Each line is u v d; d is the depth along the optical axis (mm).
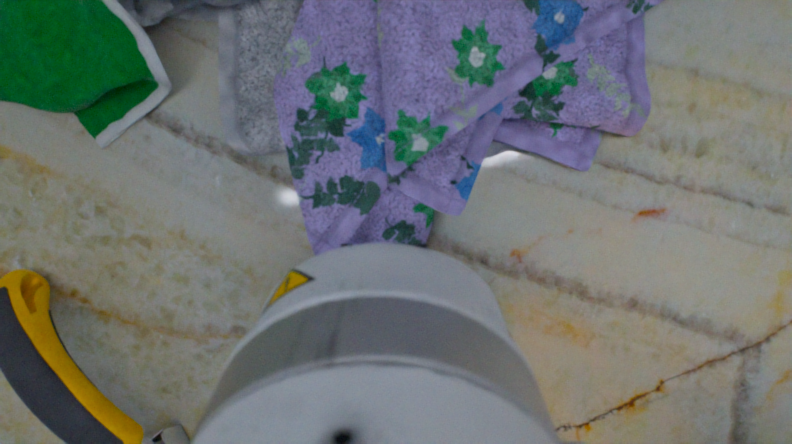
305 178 229
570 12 236
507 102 237
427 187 239
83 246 283
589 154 261
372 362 84
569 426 284
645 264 273
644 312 276
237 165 275
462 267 152
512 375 94
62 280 286
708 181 267
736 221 269
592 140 261
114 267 284
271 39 260
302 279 141
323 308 100
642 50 252
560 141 257
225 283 282
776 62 260
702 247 271
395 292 104
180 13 264
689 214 269
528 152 269
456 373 86
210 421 88
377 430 70
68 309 287
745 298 273
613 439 283
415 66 210
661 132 266
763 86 261
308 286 136
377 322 93
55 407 239
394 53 211
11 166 280
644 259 273
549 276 275
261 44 261
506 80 230
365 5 223
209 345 286
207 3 263
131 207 280
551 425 96
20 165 280
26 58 252
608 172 269
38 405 239
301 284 138
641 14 255
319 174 229
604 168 269
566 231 273
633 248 272
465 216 274
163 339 287
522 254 275
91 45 247
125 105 270
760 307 273
